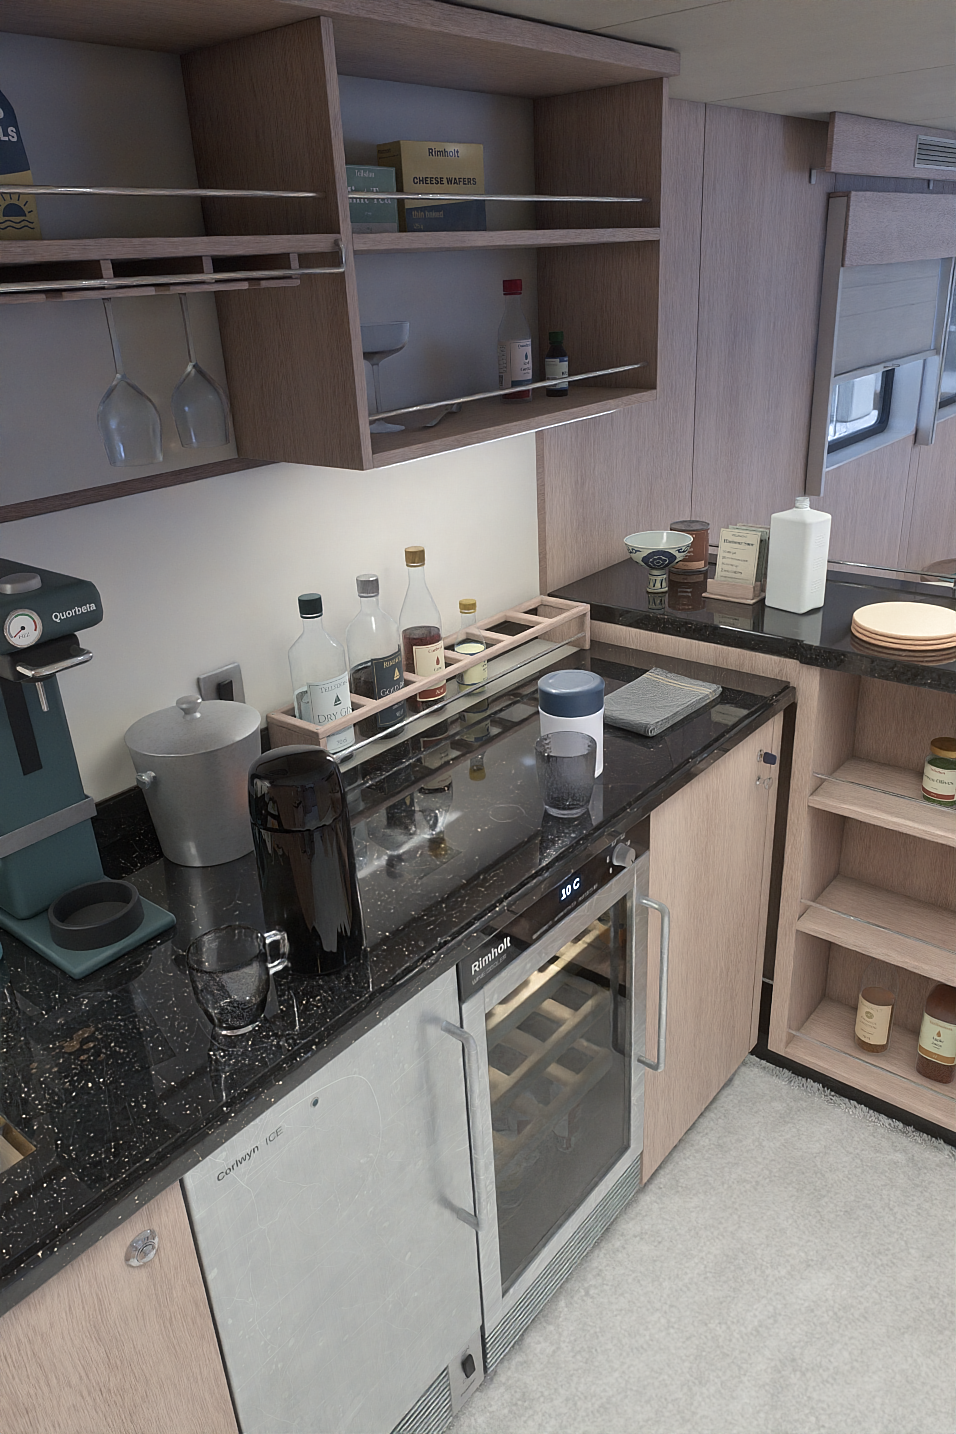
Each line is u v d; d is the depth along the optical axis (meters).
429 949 1.172
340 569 1.658
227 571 1.487
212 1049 1.037
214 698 1.511
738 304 2.485
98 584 1.334
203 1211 0.992
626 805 1.463
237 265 1.212
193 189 1.052
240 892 1.299
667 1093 1.860
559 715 1.477
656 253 1.702
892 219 2.931
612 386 1.841
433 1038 1.230
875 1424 1.548
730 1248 1.833
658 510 2.417
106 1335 0.934
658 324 1.745
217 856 1.355
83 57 1.165
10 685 1.142
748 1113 2.118
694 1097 1.973
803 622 1.885
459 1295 1.427
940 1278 1.760
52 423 1.234
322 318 1.251
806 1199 1.920
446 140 1.618
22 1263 0.827
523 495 1.986
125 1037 1.060
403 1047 1.186
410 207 1.435
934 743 1.821
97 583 1.332
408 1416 1.400
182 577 1.430
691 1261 1.814
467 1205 1.386
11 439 1.201
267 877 1.090
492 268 1.767
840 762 2.001
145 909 1.245
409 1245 1.295
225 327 1.371
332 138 1.146
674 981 1.766
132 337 1.288
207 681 1.494
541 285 1.862
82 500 1.293
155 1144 0.926
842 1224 1.867
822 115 2.479
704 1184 1.962
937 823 1.792
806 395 2.906
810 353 2.863
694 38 1.506
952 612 1.812
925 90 2.160
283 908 1.095
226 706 1.379
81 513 1.293
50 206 1.175
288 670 1.622
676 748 1.613
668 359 2.298
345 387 1.267
